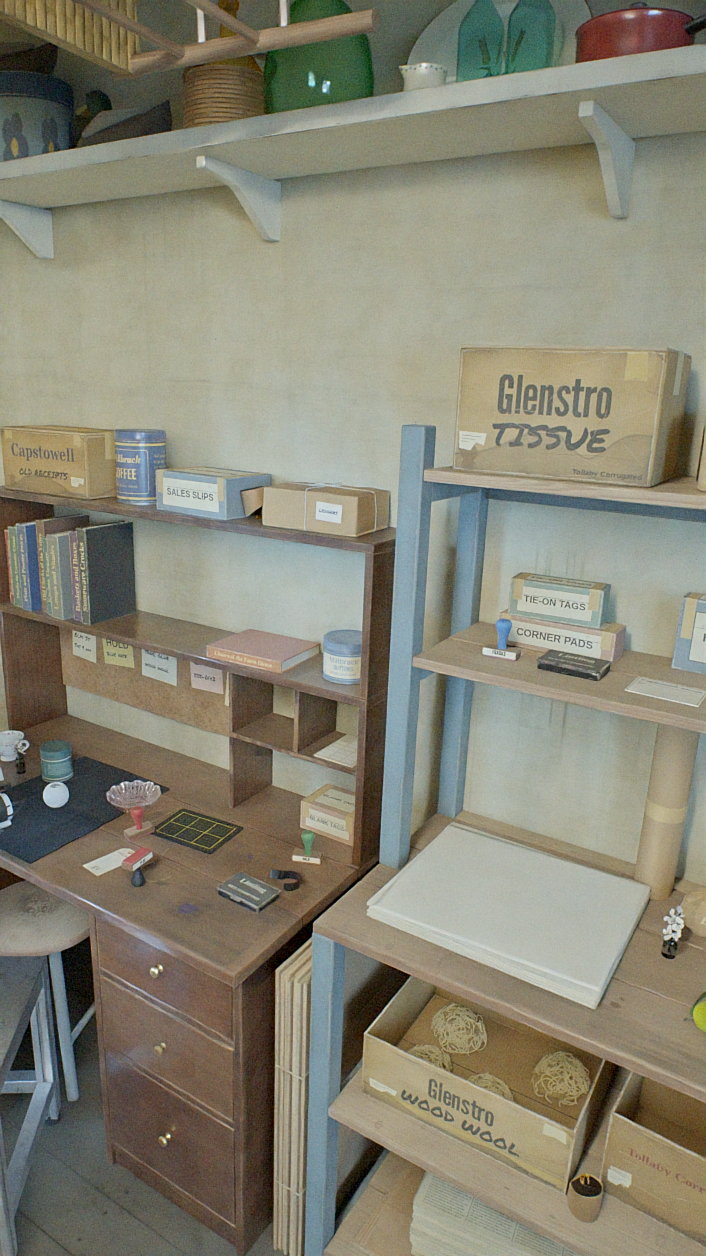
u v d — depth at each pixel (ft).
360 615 6.165
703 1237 4.225
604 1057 3.894
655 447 3.958
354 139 4.618
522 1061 5.409
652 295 4.604
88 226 6.723
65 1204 5.942
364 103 4.267
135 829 6.140
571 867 5.185
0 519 7.277
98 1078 7.049
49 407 7.468
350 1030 5.592
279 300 5.913
